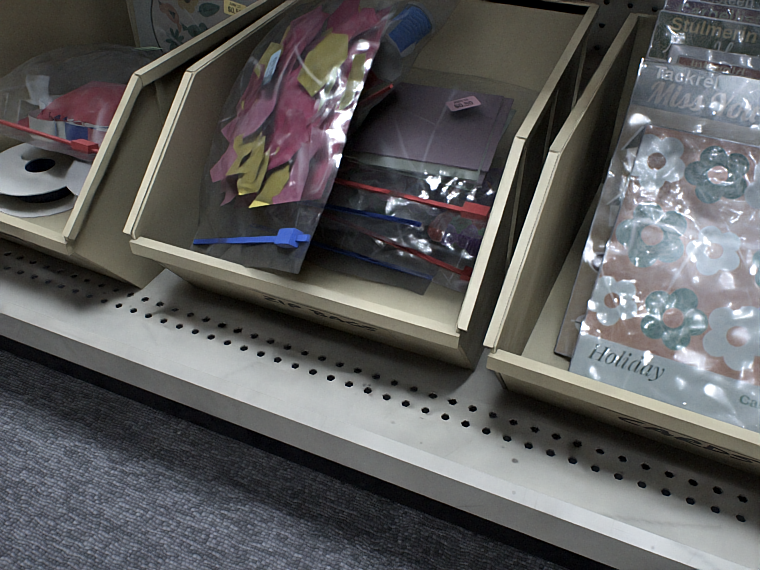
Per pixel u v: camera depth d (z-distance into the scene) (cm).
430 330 39.1
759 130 43.1
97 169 44.7
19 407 65.6
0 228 46.8
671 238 43.2
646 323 42.9
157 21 66.3
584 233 57.0
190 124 46.9
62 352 51.0
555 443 42.4
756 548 37.4
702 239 42.7
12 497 58.6
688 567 37.2
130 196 48.6
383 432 42.9
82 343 49.1
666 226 43.3
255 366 46.9
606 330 43.5
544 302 50.2
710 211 42.7
